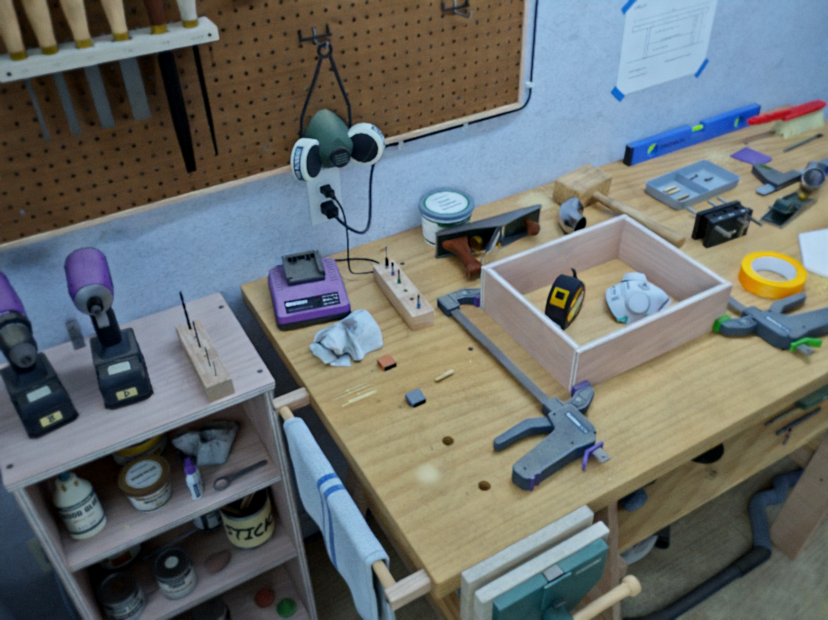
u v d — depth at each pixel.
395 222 1.618
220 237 1.421
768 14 1.868
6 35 1.010
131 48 1.085
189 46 1.182
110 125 1.148
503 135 1.641
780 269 1.481
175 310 1.437
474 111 1.540
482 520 1.053
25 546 1.581
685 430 1.174
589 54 1.642
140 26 1.130
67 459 1.155
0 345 1.034
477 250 1.538
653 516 1.435
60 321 1.347
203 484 1.412
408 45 1.377
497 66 1.504
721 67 1.885
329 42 1.296
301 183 1.447
